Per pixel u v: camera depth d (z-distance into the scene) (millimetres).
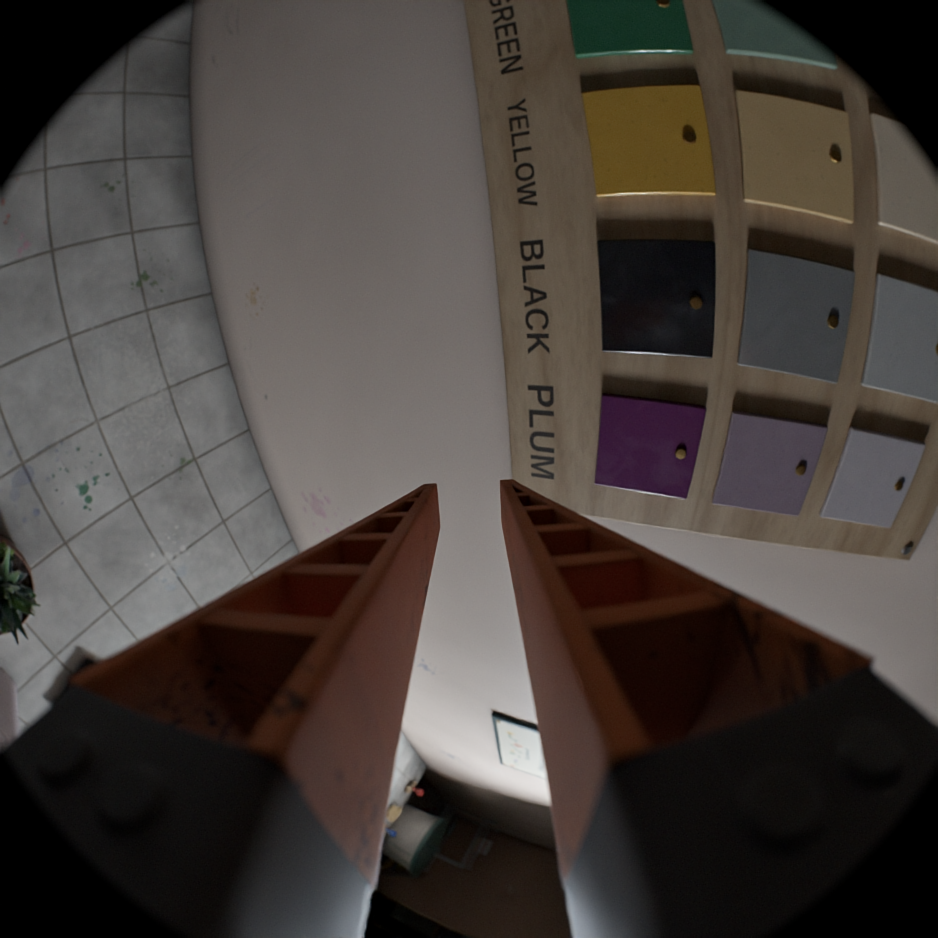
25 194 119
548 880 1370
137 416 315
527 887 1345
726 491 217
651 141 137
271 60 184
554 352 233
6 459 175
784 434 181
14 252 135
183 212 298
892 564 178
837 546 193
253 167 258
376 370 319
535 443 273
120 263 251
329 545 53
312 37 163
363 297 287
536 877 1400
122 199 223
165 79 185
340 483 425
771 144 107
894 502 153
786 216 127
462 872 1470
